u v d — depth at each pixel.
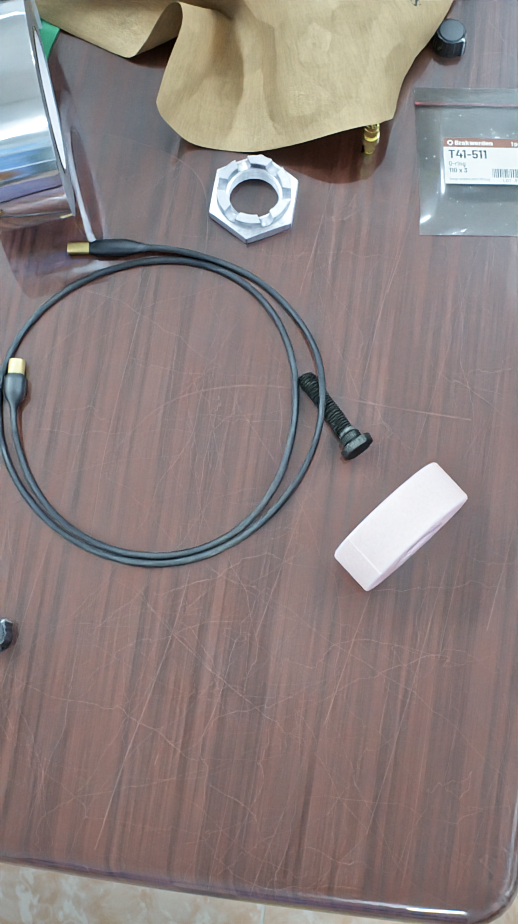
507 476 0.701
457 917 0.648
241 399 0.713
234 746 0.669
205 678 0.677
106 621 0.685
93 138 0.752
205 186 0.743
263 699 0.674
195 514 0.698
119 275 0.731
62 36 0.769
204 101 0.751
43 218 0.681
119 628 0.684
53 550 0.694
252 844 0.657
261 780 0.664
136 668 0.679
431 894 0.649
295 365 0.714
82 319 0.725
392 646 0.680
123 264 0.728
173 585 0.689
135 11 0.761
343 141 0.750
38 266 0.733
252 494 0.700
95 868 0.656
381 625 0.683
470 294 0.726
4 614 0.686
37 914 1.358
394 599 0.686
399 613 0.684
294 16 0.698
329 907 0.652
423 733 0.669
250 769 0.666
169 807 0.661
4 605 0.687
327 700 0.674
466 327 0.722
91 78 0.761
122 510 0.699
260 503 0.695
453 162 0.730
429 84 0.758
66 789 0.664
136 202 0.741
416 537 0.625
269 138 0.737
